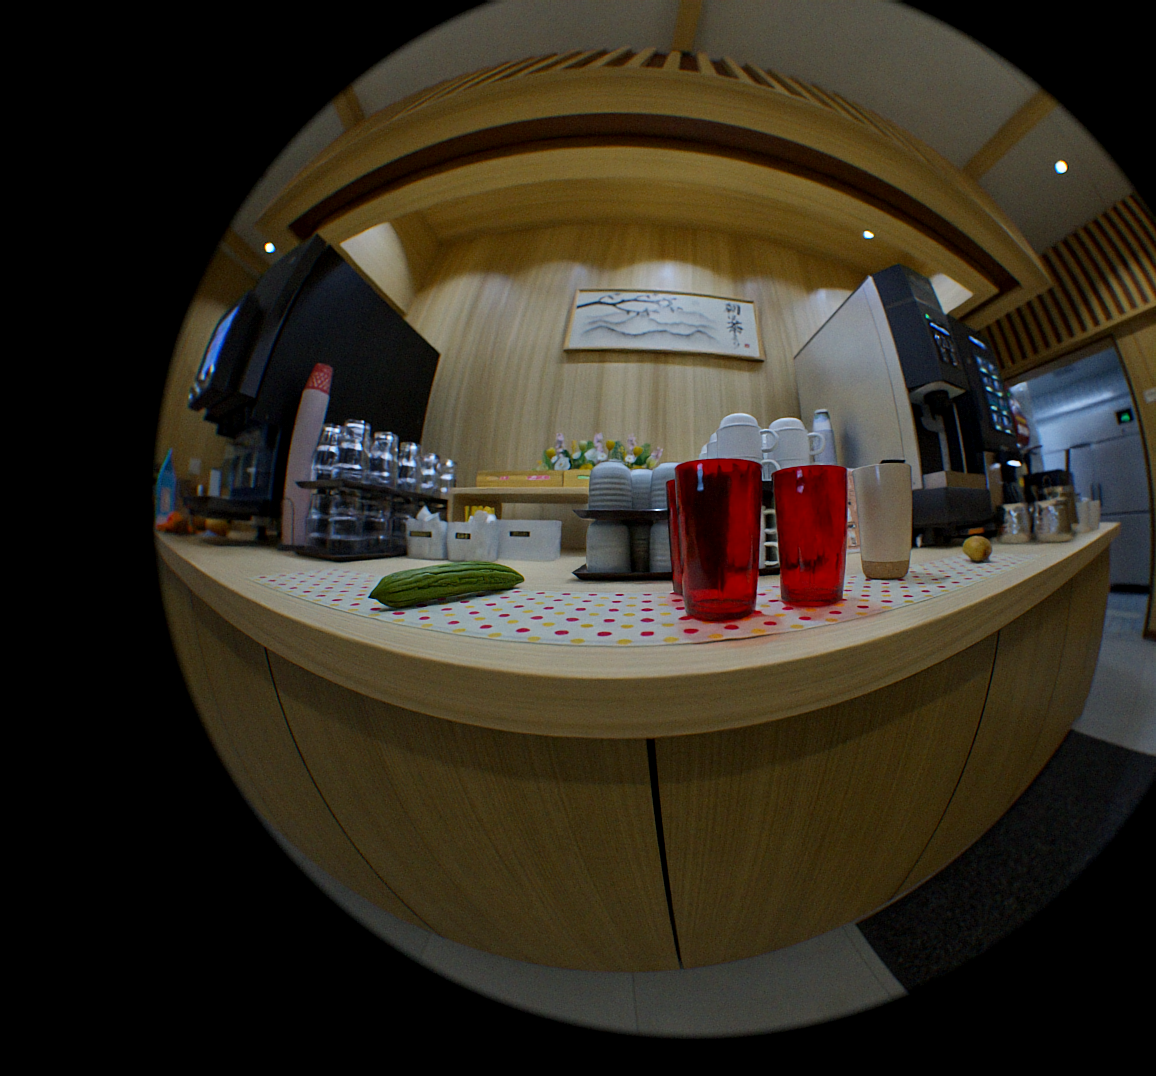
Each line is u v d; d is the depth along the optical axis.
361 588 0.200
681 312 1.274
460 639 0.150
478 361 1.099
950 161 0.605
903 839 0.184
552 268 1.202
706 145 0.580
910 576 0.329
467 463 1.057
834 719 0.182
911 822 0.188
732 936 0.129
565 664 0.143
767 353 1.343
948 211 0.571
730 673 0.144
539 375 1.147
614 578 0.416
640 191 1.080
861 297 0.771
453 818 0.116
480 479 0.738
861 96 0.463
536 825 0.132
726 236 1.407
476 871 0.104
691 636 0.195
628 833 0.145
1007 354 1.493
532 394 1.134
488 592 0.283
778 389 1.330
